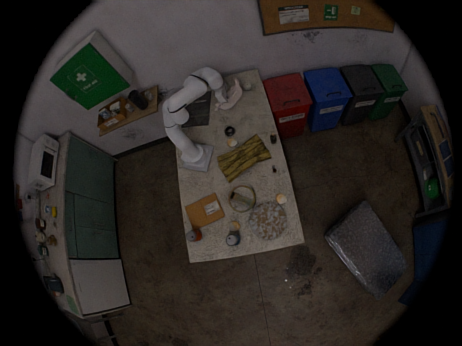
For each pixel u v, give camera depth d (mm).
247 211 1273
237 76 1556
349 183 1868
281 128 1877
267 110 1423
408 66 1407
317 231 1825
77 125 1678
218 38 1238
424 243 1241
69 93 1086
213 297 1850
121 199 2355
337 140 2002
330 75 1552
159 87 1575
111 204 2221
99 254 1788
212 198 1333
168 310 1888
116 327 1916
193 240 1189
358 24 1088
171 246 2075
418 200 1617
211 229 1289
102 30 888
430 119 1130
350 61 1544
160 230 2146
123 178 2426
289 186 1259
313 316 1596
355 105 1628
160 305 1919
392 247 1311
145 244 2139
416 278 1275
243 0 960
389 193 1738
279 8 1020
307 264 1762
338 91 1461
